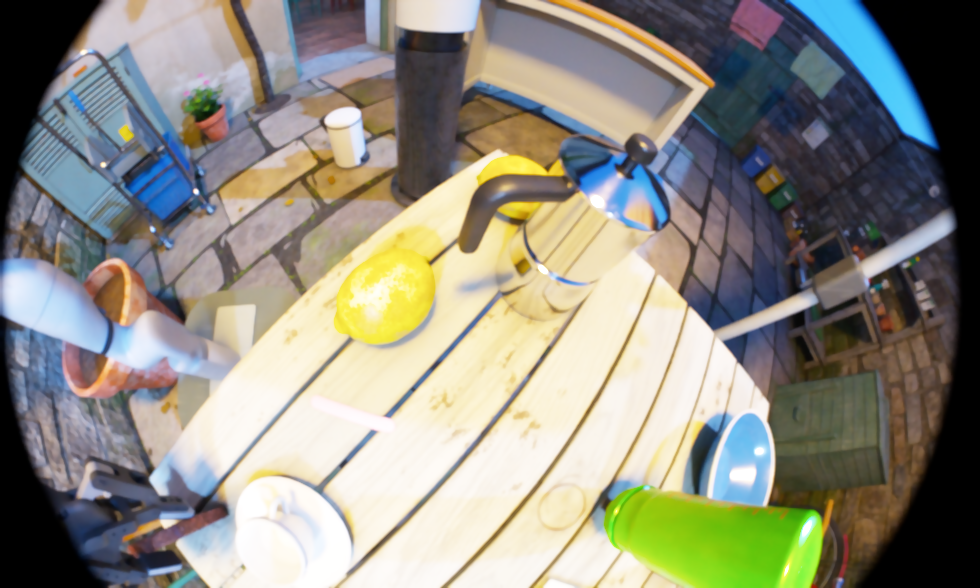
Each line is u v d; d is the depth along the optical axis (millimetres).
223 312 570
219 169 1091
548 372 271
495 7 1002
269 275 941
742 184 2427
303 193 1123
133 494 59
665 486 235
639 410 270
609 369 285
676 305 342
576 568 186
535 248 214
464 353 264
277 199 1084
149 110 573
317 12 2695
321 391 222
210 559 111
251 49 974
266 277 934
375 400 230
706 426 275
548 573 182
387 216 1149
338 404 220
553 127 1698
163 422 579
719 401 294
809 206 2287
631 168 147
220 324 556
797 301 345
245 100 1274
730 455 256
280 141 1241
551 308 257
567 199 158
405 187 1130
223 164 1109
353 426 216
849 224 1395
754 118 2320
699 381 300
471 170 362
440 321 272
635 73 1061
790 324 1566
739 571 57
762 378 1231
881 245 838
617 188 142
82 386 255
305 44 1938
